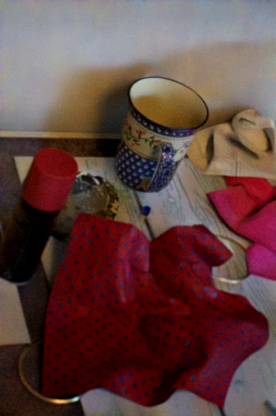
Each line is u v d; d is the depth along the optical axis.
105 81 1.113
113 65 1.102
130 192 1.091
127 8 1.056
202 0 1.084
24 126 1.116
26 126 1.117
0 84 1.065
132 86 1.059
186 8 1.084
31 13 1.018
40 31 1.037
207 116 1.055
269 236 1.076
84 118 1.139
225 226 1.093
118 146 1.084
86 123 1.145
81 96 1.115
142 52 1.104
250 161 1.179
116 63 1.101
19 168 1.066
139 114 1.021
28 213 0.878
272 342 0.968
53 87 1.093
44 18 1.028
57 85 1.093
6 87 1.070
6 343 0.865
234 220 1.095
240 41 1.144
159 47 1.108
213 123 1.218
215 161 1.156
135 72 1.120
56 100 1.107
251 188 1.149
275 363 0.946
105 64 1.097
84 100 1.121
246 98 1.209
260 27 1.140
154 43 1.101
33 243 0.896
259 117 1.195
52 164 0.864
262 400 0.903
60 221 1.002
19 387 0.833
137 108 1.092
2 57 1.042
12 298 0.910
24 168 1.068
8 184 1.041
